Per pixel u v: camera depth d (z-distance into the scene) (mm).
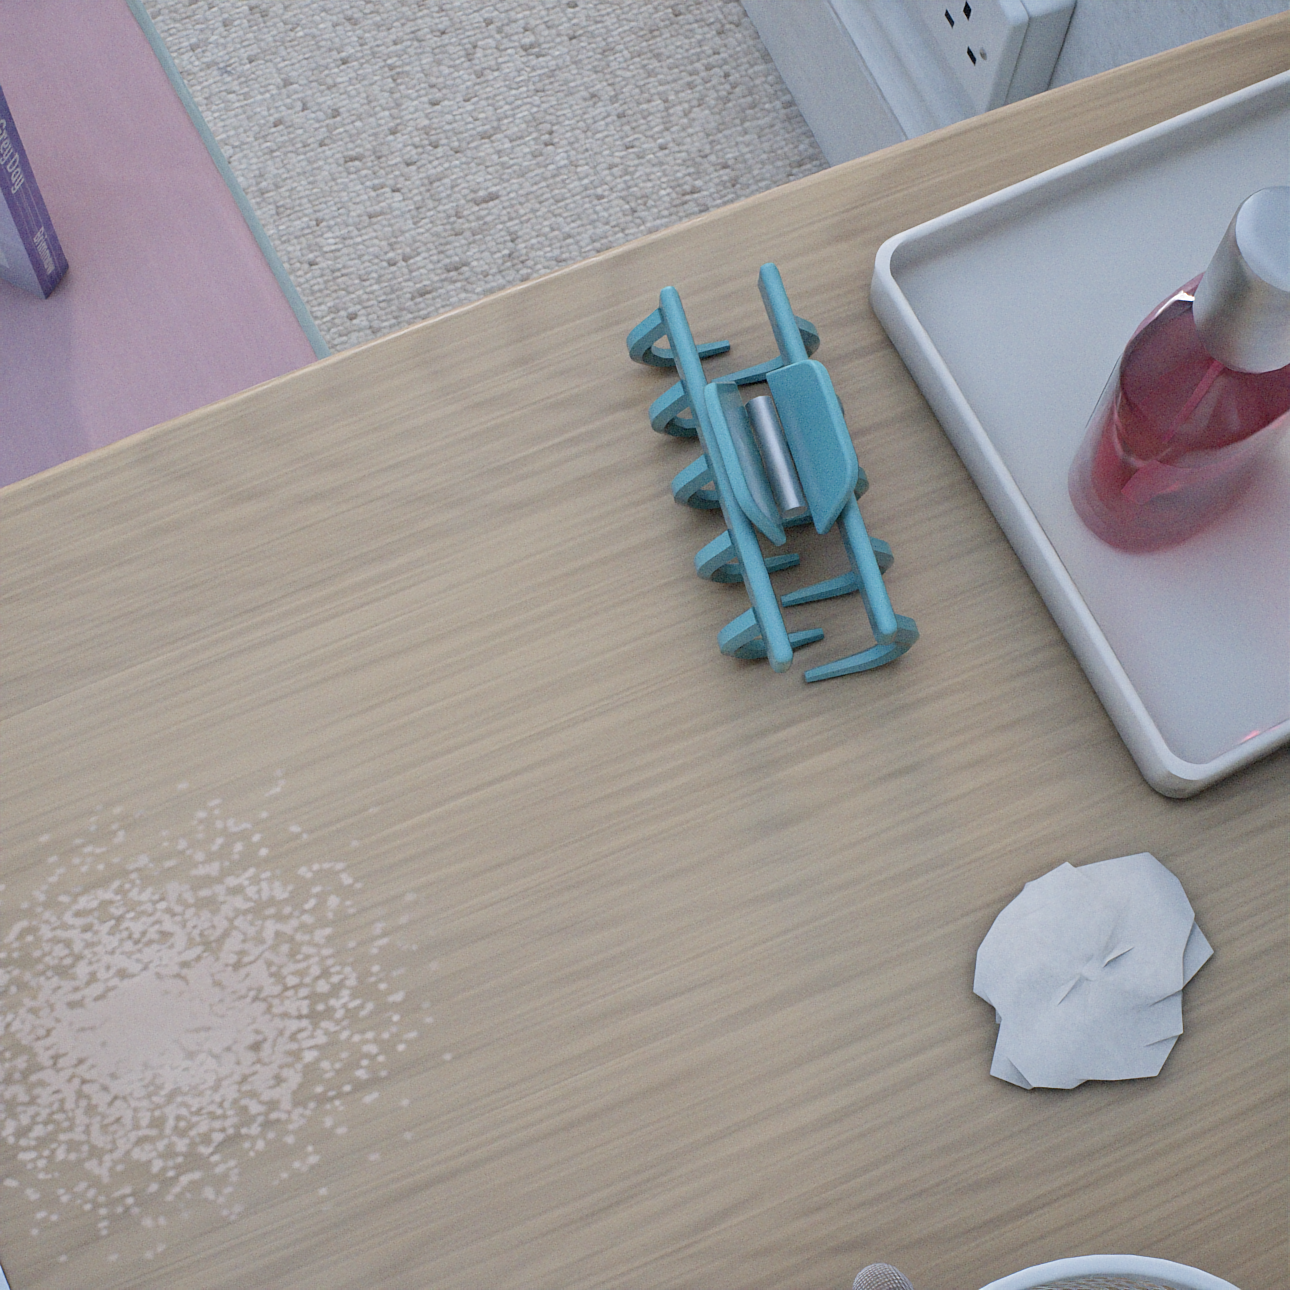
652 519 491
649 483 494
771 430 467
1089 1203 448
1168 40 957
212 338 828
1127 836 472
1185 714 477
